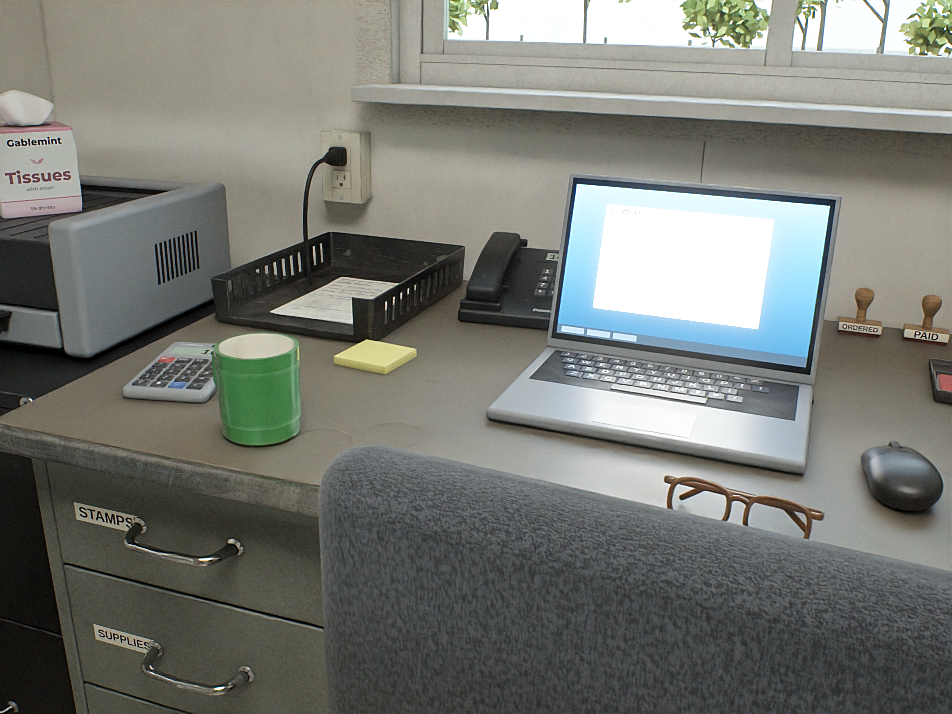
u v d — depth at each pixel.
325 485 0.475
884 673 0.369
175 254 1.323
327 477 0.476
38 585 1.177
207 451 0.877
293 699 0.965
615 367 1.077
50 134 1.269
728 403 0.982
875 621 0.368
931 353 1.207
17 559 1.174
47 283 1.156
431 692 0.480
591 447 0.907
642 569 0.407
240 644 0.963
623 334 1.115
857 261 1.311
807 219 1.041
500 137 1.421
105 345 1.198
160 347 1.158
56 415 0.949
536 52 1.395
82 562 1.002
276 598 0.924
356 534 0.468
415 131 1.463
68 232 1.115
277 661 0.954
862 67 1.291
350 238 1.529
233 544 0.912
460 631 0.458
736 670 0.398
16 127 1.274
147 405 0.980
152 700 1.040
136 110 1.617
